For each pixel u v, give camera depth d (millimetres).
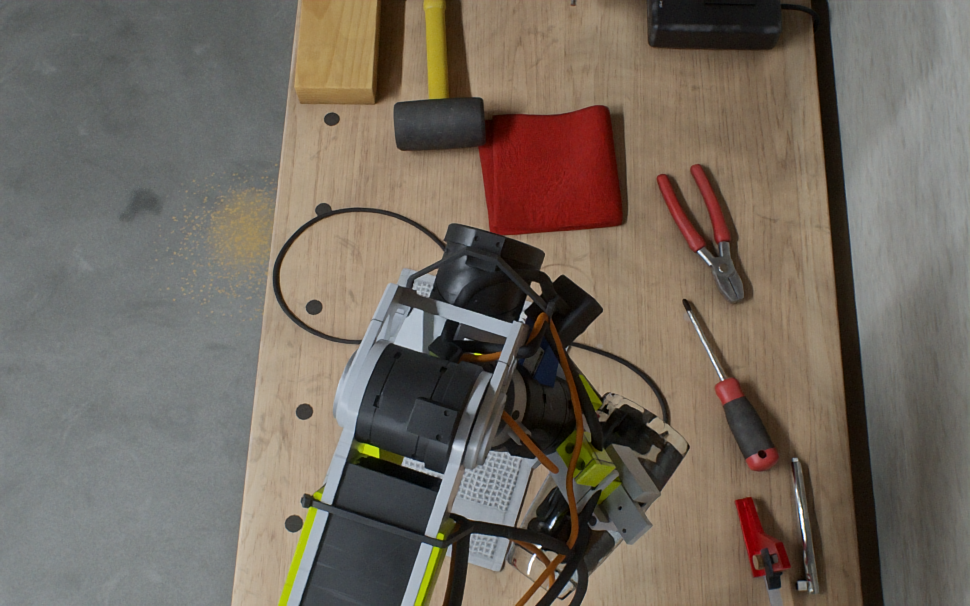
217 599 1877
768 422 1080
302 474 1067
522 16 1252
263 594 1027
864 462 1114
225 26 2289
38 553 1907
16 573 1896
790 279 1134
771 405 1086
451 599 599
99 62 2261
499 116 1192
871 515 1088
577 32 1243
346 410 535
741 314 1121
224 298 2072
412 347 622
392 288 557
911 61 1018
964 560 871
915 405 983
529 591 666
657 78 1221
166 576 1891
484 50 1236
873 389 1094
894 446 1031
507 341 545
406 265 1144
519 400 644
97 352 2037
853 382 1155
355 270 1143
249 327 2051
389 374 529
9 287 2085
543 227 1146
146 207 2142
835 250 1231
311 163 1188
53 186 2160
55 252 2110
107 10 2306
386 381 528
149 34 2284
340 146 1195
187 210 2139
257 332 2048
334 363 1107
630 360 1105
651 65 1227
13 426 1988
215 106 2221
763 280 1134
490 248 601
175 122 2209
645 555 1036
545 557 673
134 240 2117
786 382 1095
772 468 1064
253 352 2034
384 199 1171
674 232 1154
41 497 1942
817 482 1059
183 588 1884
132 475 1954
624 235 1153
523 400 647
